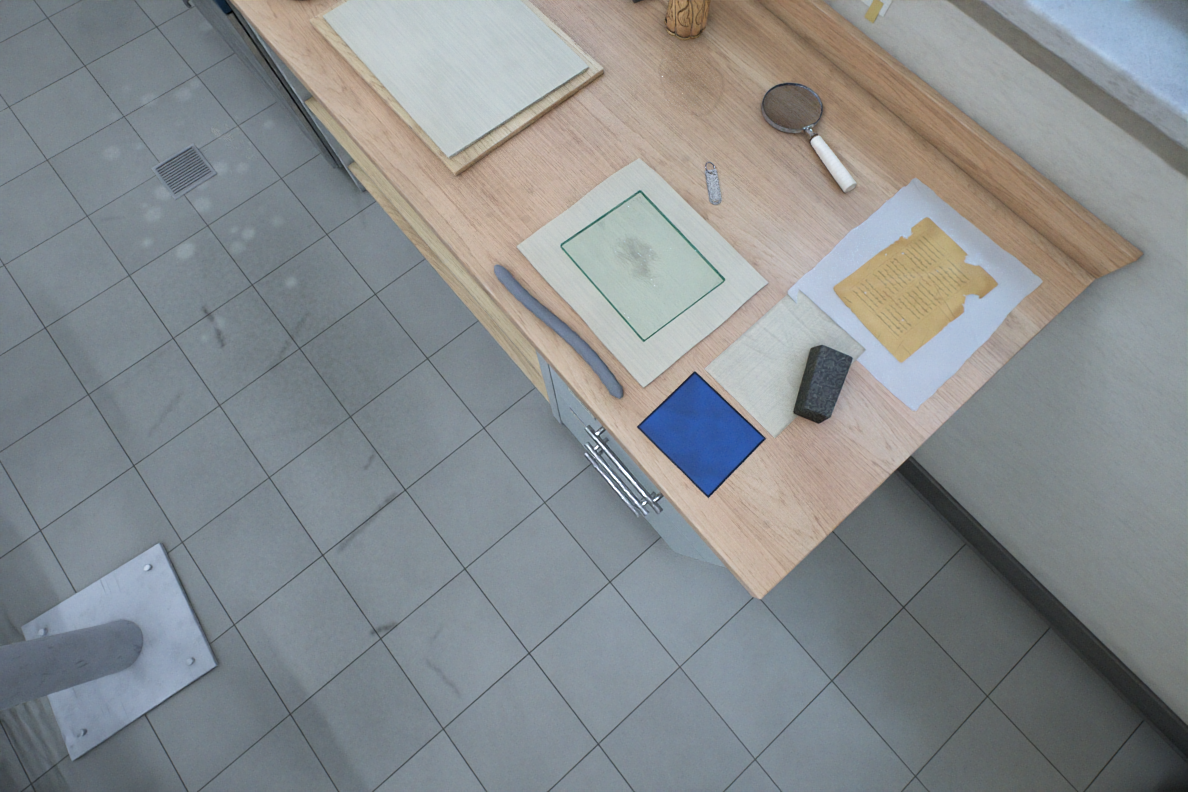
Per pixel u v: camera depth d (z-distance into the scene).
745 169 0.863
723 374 0.773
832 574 1.549
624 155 0.871
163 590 1.534
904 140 0.877
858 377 0.771
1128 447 0.974
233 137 1.951
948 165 0.864
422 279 1.799
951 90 0.814
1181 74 0.627
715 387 0.768
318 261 1.819
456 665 1.491
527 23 0.921
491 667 1.489
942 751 1.431
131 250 1.832
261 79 1.748
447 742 1.441
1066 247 0.813
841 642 1.502
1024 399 1.086
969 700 1.463
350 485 1.622
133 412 1.684
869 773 1.418
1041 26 0.661
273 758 1.434
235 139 1.949
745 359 0.779
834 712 1.456
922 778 1.415
